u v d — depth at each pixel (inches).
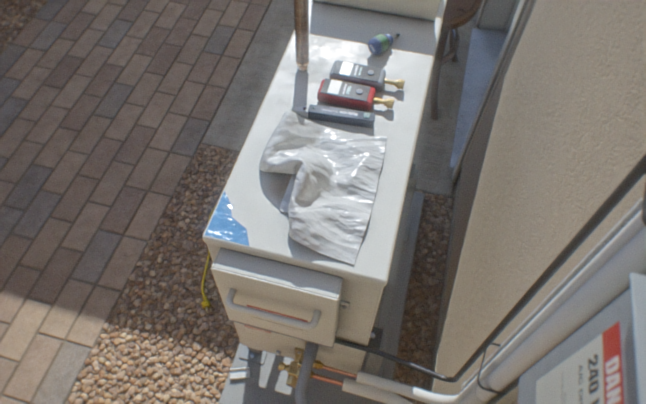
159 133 86.39
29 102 90.30
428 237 75.44
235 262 31.91
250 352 63.81
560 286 23.80
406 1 42.24
